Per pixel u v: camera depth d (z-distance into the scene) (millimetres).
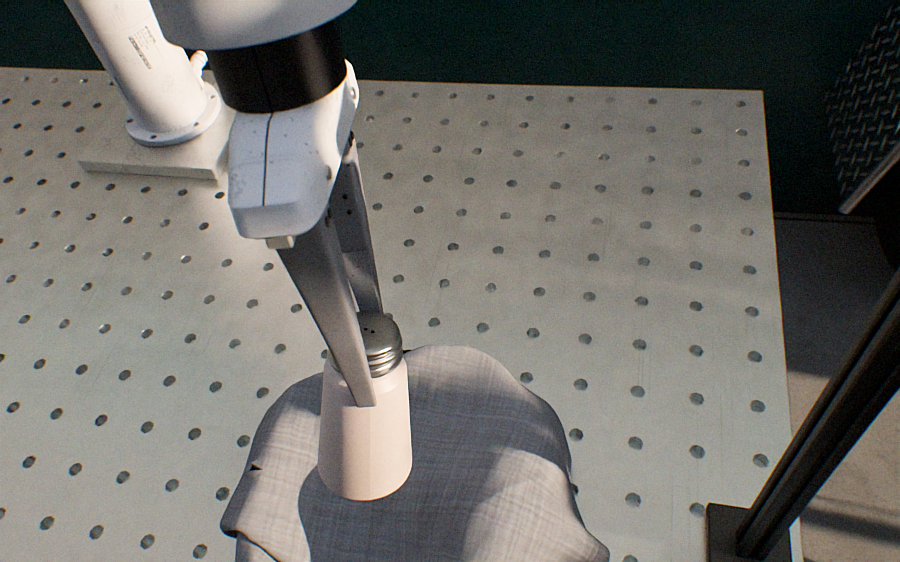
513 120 899
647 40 1412
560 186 824
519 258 764
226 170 908
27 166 961
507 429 523
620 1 1358
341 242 367
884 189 1333
